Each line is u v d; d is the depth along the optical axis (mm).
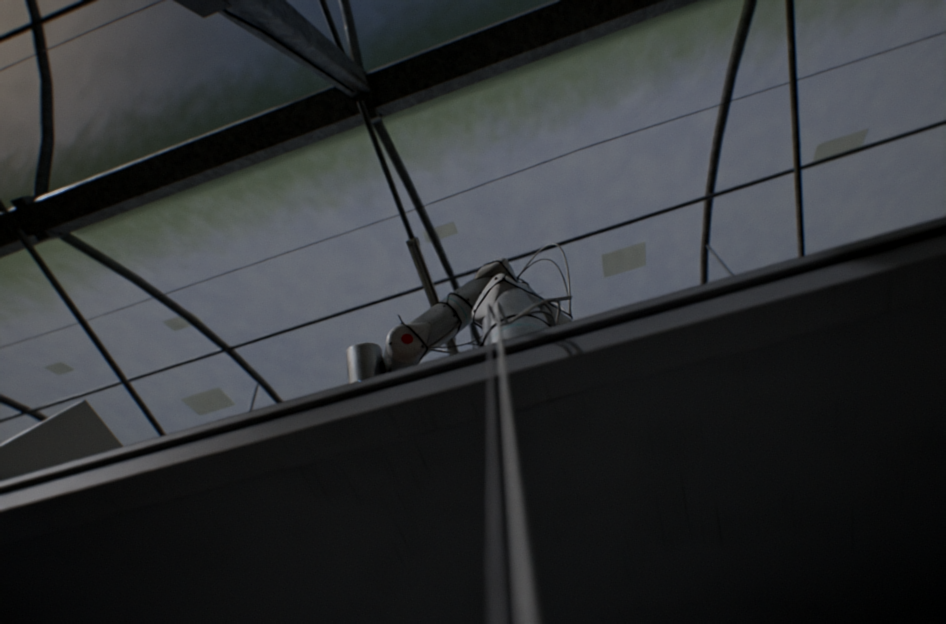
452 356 490
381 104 2012
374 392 485
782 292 410
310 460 467
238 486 540
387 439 457
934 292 397
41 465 1242
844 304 401
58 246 2437
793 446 518
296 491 543
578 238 2949
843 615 627
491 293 791
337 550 581
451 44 1924
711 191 2850
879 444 516
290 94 2176
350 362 1063
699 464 527
